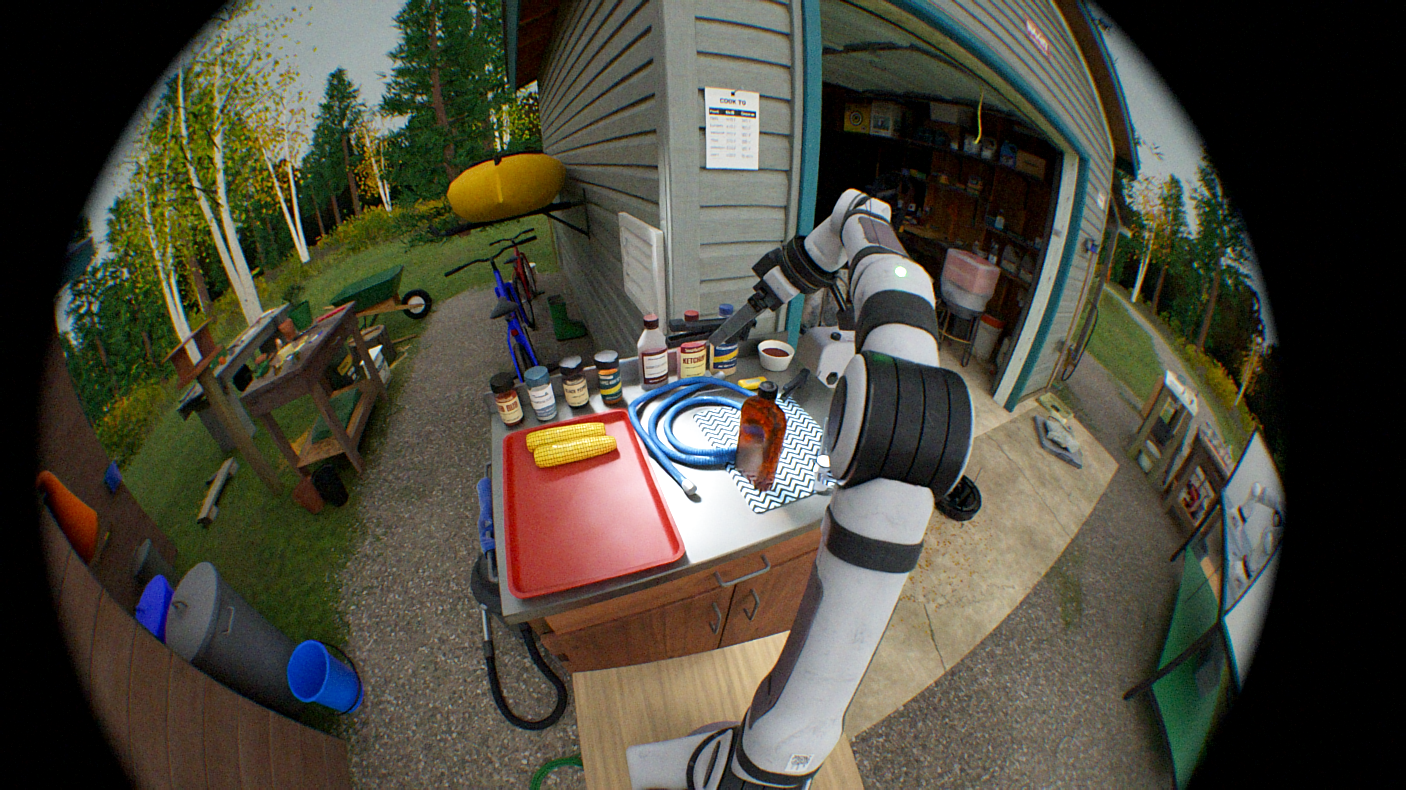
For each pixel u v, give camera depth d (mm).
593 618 691
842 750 457
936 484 153
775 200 862
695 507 712
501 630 1405
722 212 860
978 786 736
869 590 169
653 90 668
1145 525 1308
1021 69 506
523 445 848
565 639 722
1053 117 644
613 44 760
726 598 829
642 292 1186
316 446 1968
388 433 2359
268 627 967
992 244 2373
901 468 155
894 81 1704
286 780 507
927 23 475
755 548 663
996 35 411
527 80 2809
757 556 734
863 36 1039
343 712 956
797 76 609
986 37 434
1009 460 1942
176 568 1312
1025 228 2101
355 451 2021
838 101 3351
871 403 153
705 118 673
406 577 1562
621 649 848
